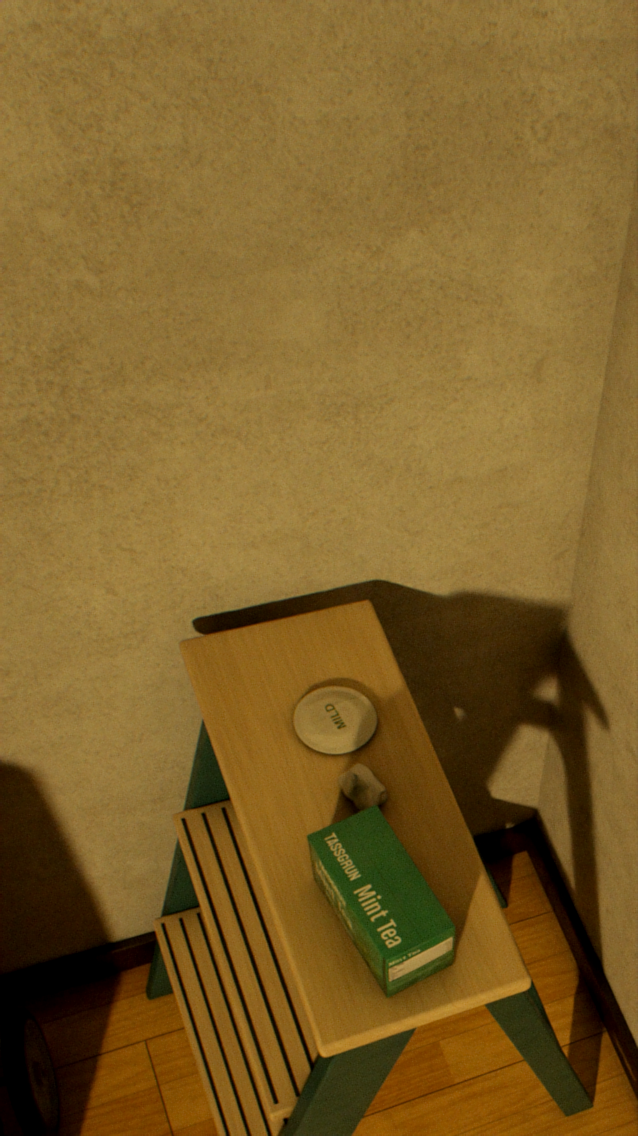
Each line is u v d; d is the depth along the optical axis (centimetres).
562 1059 133.8
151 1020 154.2
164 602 106.1
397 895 91.3
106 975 155.4
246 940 117.3
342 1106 109.7
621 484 107.8
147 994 155.5
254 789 101.0
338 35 72.5
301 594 112.1
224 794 123.1
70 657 107.2
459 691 135.5
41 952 147.0
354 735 103.9
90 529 96.2
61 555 97.2
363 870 91.7
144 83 70.5
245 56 71.4
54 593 100.3
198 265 81.2
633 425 101.9
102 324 82.0
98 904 143.0
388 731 105.5
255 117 74.6
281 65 72.7
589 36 78.6
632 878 138.1
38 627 102.7
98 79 69.4
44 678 108.1
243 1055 132.7
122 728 118.0
